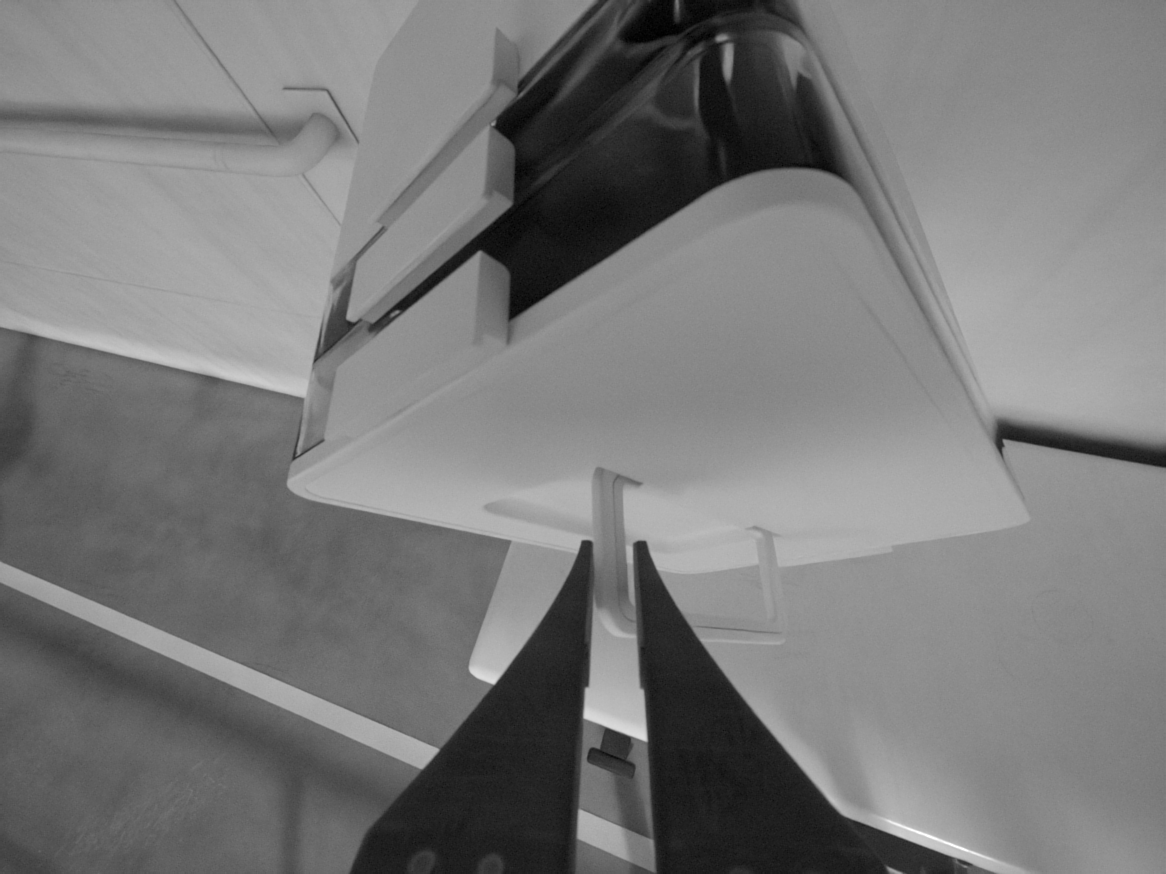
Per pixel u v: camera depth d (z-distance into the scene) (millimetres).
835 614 642
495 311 111
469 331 106
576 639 139
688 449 163
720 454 167
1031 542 637
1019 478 668
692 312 100
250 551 1507
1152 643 577
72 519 1666
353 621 1370
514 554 744
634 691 646
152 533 1591
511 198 127
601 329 105
